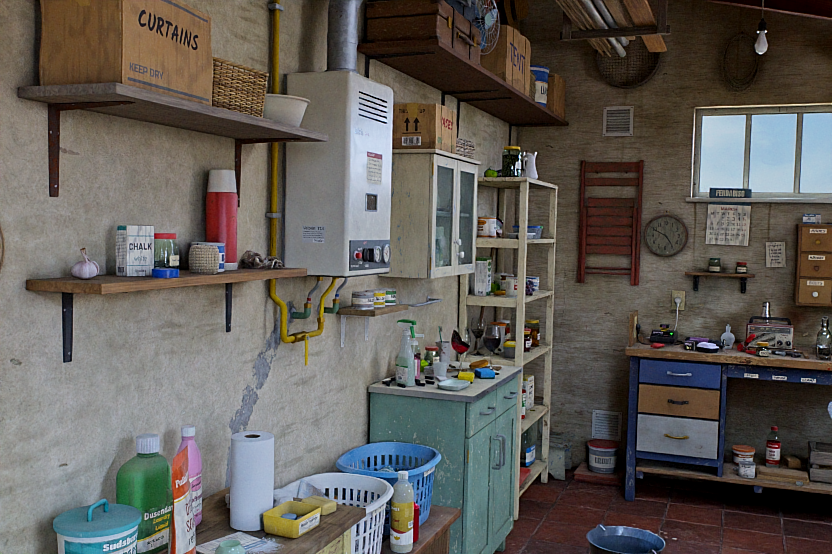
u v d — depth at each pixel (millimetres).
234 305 2529
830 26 4840
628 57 5257
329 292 2913
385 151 2932
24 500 1810
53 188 1845
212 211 2303
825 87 4863
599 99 5333
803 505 4821
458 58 3327
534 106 4567
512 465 3979
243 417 2602
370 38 3245
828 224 4772
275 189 2669
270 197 2694
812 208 4917
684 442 4679
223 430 2503
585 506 4708
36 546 1847
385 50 3208
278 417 2801
